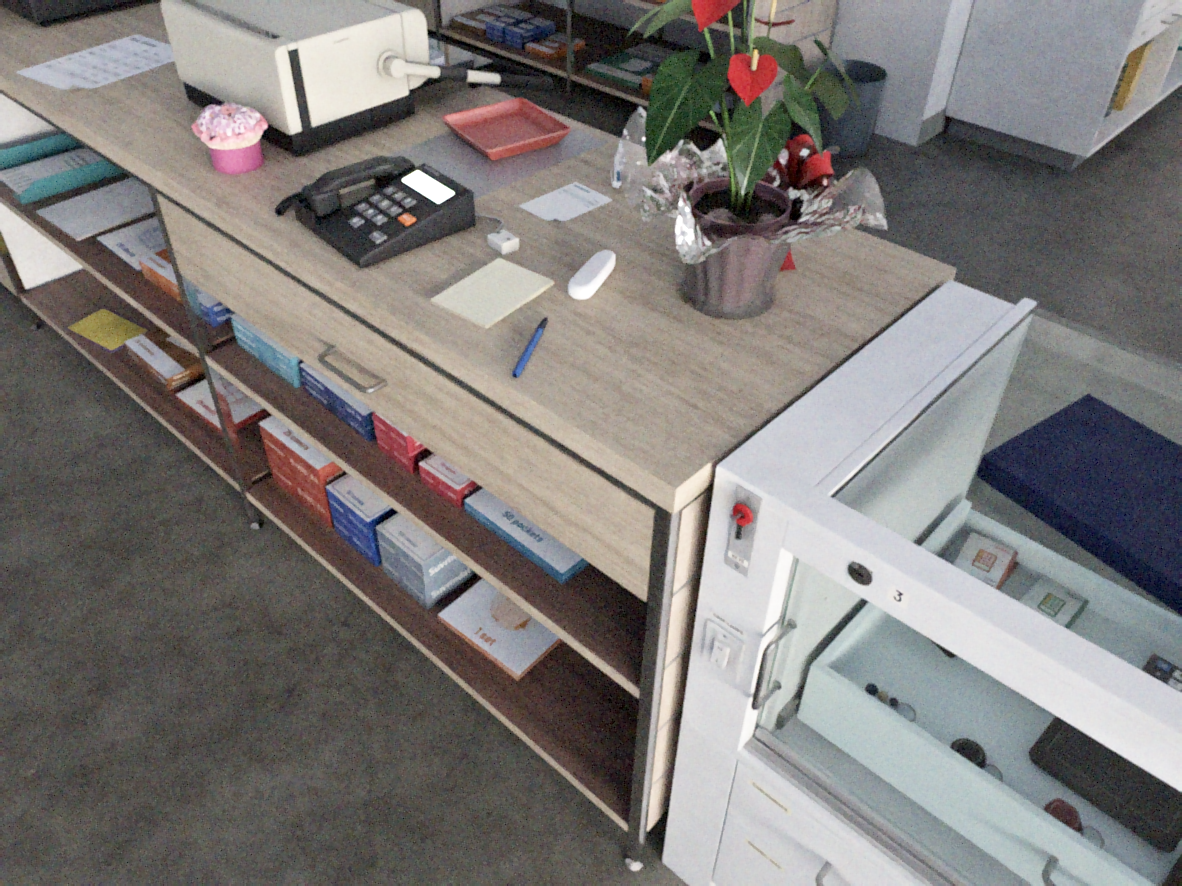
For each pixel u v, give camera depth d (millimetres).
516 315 1332
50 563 2237
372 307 1357
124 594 2169
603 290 1383
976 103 4005
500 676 1857
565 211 1564
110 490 2424
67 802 1789
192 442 2370
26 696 1963
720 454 1115
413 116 1856
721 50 4505
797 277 1417
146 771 1839
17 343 2905
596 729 1770
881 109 4094
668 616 1258
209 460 2321
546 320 1308
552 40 4548
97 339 2694
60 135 2694
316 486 2088
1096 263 3337
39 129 2729
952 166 3919
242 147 1634
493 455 1346
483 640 1897
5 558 2247
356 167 1507
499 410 1278
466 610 1954
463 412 1348
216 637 2080
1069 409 1136
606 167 1693
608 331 1304
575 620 1470
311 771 1842
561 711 1799
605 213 1562
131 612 2130
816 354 1269
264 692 1976
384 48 1724
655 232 1516
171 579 2204
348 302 1400
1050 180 3830
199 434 2393
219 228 1628
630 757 1728
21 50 2110
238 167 1651
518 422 1259
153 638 2077
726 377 1228
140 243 2318
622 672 1399
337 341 1519
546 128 1791
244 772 1839
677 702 1452
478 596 1982
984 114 4003
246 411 2431
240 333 1969
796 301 1367
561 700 1817
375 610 2002
